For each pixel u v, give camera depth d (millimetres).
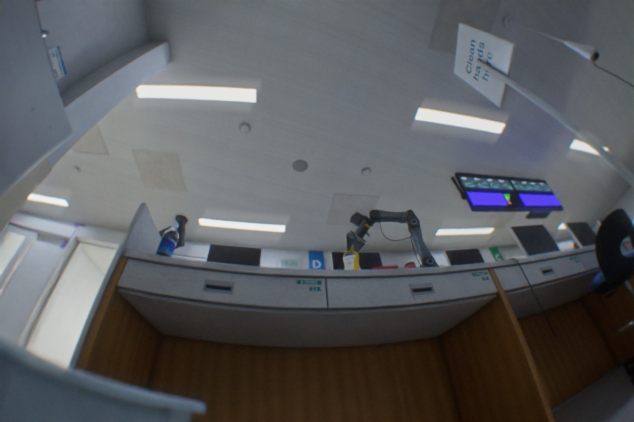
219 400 895
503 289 878
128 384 719
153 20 1875
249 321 868
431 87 2324
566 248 4100
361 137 2692
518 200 2691
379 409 915
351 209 3398
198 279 834
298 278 890
